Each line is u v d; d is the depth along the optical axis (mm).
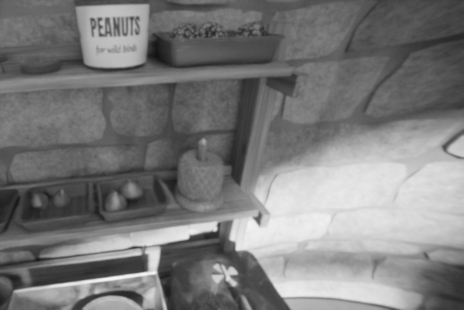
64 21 503
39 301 640
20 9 489
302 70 619
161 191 587
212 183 540
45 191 604
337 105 671
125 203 556
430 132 739
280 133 692
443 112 726
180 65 417
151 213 553
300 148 717
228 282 564
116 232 538
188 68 420
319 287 1020
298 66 618
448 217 886
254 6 544
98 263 758
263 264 929
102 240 779
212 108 621
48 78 386
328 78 632
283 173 753
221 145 679
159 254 777
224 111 629
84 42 409
